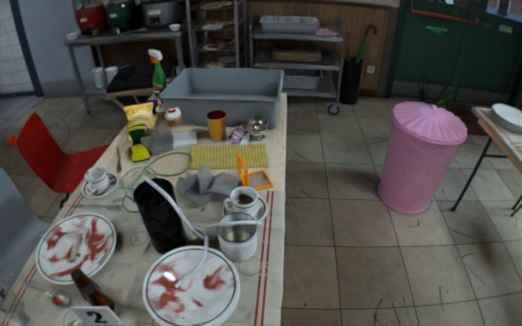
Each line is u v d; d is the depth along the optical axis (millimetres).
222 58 2984
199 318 587
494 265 1454
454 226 1737
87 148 2494
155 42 3114
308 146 2493
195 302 640
